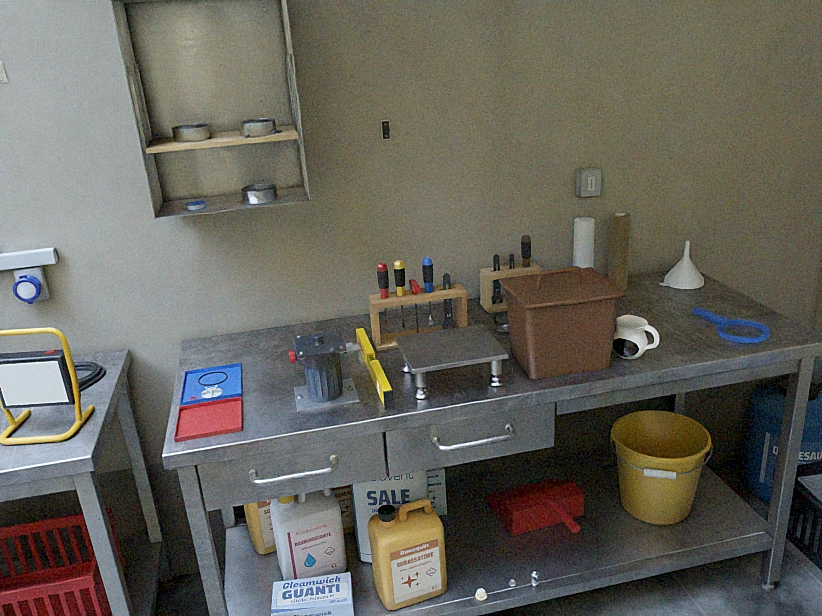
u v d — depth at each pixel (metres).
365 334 2.001
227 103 1.962
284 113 2.004
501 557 2.156
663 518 2.229
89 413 1.761
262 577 2.144
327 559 2.093
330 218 2.141
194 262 2.098
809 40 2.278
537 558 2.142
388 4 1.966
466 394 1.745
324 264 2.187
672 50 2.191
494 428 1.788
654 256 2.433
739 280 2.544
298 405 1.737
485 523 2.305
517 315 1.789
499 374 1.831
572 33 2.105
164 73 1.902
